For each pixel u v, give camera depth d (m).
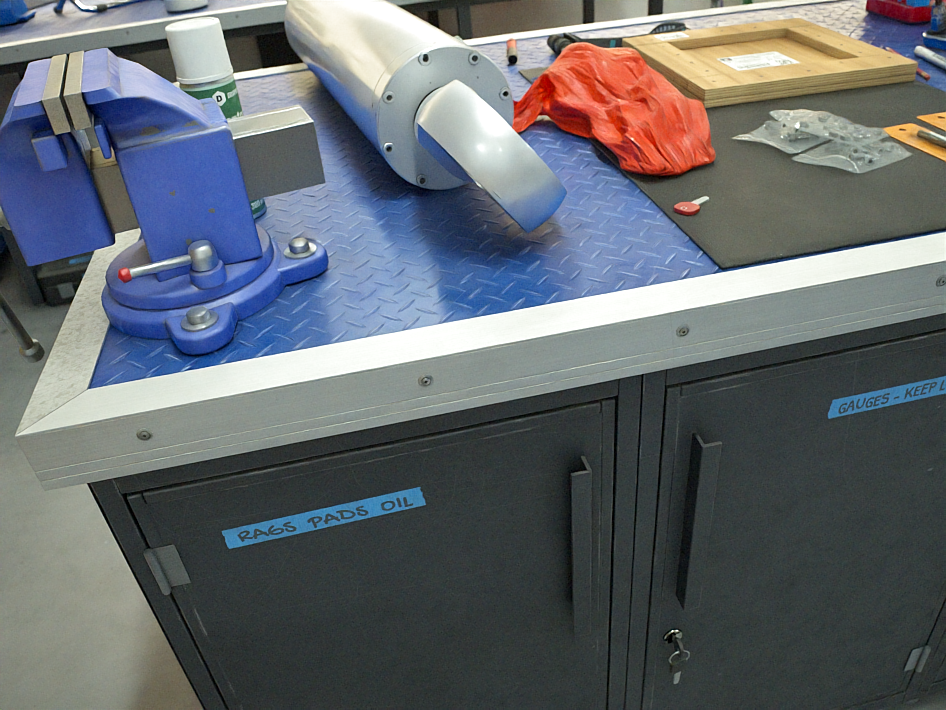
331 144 1.042
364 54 0.881
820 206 0.760
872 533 0.909
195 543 0.699
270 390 0.590
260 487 0.679
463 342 0.617
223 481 0.666
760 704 1.079
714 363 0.708
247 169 0.666
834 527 0.886
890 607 1.011
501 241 0.762
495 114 0.656
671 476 0.778
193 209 0.643
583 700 0.974
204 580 0.726
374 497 0.712
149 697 1.383
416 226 0.805
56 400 0.598
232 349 0.642
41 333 2.504
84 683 1.416
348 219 0.836
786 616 0.967
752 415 0.757
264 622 0.775
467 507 0.744
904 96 1.010
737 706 1.068
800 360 0.732
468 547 0.775
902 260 0.664
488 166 0.658
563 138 0.985
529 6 3.204
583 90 0.970
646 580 0.863
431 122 0.678
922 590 1.006
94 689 1.404
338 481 0.693
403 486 0.713
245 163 0.663
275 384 0.591
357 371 0.597
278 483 0.681
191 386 0.598
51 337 2.476
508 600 0.833
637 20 1.485
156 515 0.672
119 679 1.419
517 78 1.228
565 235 0.761
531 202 0.684
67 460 0.586
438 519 0.745
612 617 0.888
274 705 0.852
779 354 0.719
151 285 0.663
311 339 0.645
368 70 0.850
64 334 0.681
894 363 0.759
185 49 0.747
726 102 1.026
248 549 0.716
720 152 0.895
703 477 0.756
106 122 0.586
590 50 0.983
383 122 0.810
